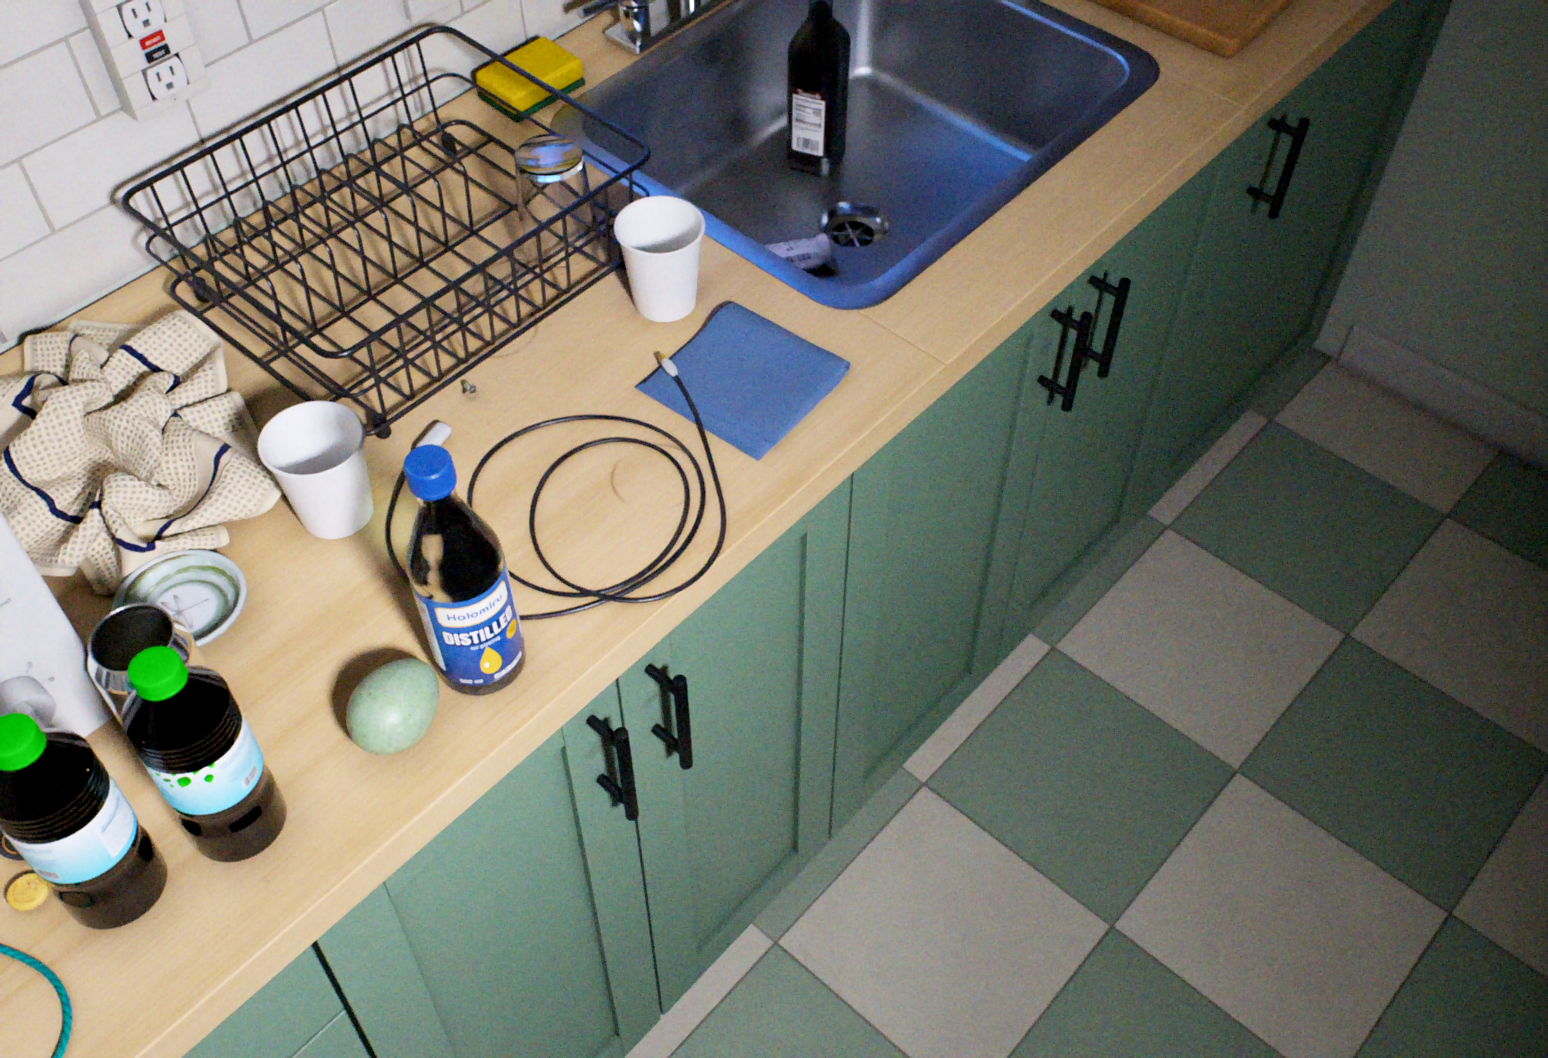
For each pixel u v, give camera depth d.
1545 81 2.155
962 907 2.028
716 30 1.705
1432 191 2.365
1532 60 2.150
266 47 1.427
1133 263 1.705
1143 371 1.947
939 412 1.488
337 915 1.083
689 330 1.410
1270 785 2.148
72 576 1.228
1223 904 2.036
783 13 1.776
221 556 1.212
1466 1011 1.952
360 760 1.124
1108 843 2.088
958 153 1.845
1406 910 2.035
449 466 0.994
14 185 1.314
